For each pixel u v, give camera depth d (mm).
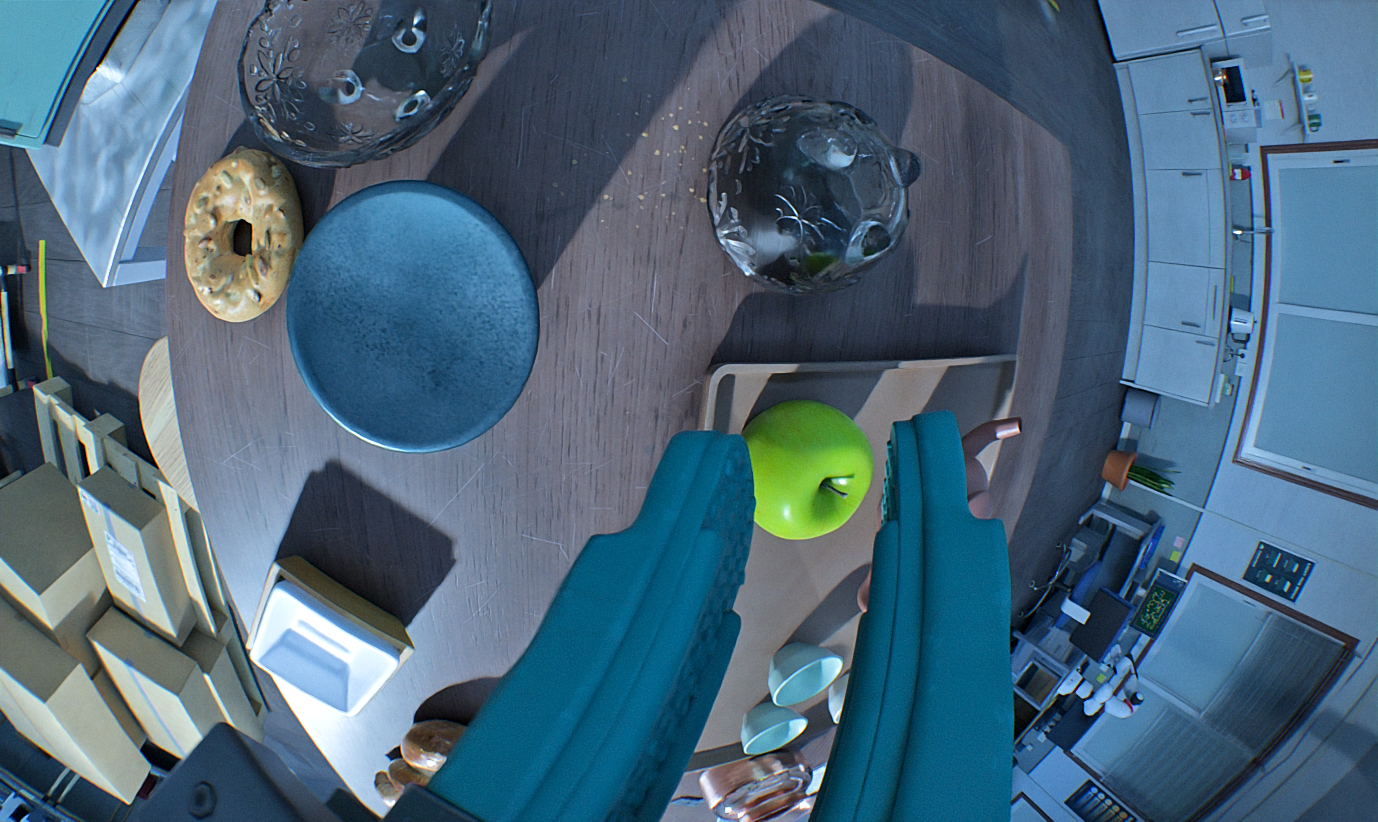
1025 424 360
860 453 221
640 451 269
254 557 223
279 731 896
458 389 134
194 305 206
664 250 261
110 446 644
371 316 127
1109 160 1550
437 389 132
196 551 810
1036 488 1541
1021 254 332
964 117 303
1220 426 946
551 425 257
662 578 51
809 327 283
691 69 255
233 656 836
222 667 660
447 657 257
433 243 129
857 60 277
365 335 127
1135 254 1728
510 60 235
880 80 282
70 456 572
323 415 231
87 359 702
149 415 429
